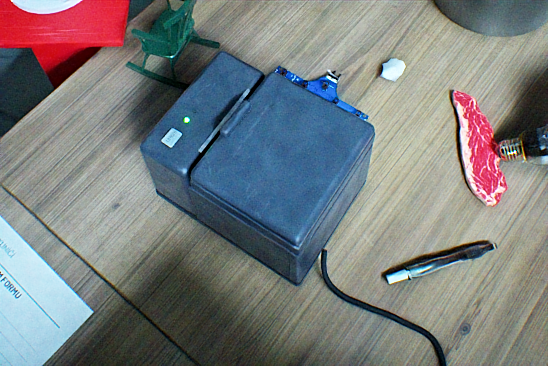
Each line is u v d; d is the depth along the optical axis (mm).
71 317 699
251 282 711
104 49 888
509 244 721
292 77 842
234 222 661
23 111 1715
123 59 878
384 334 676
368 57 862
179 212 757
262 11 911
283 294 702
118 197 771
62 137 817
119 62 875
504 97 821
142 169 789
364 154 670
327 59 863
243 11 913
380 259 718
